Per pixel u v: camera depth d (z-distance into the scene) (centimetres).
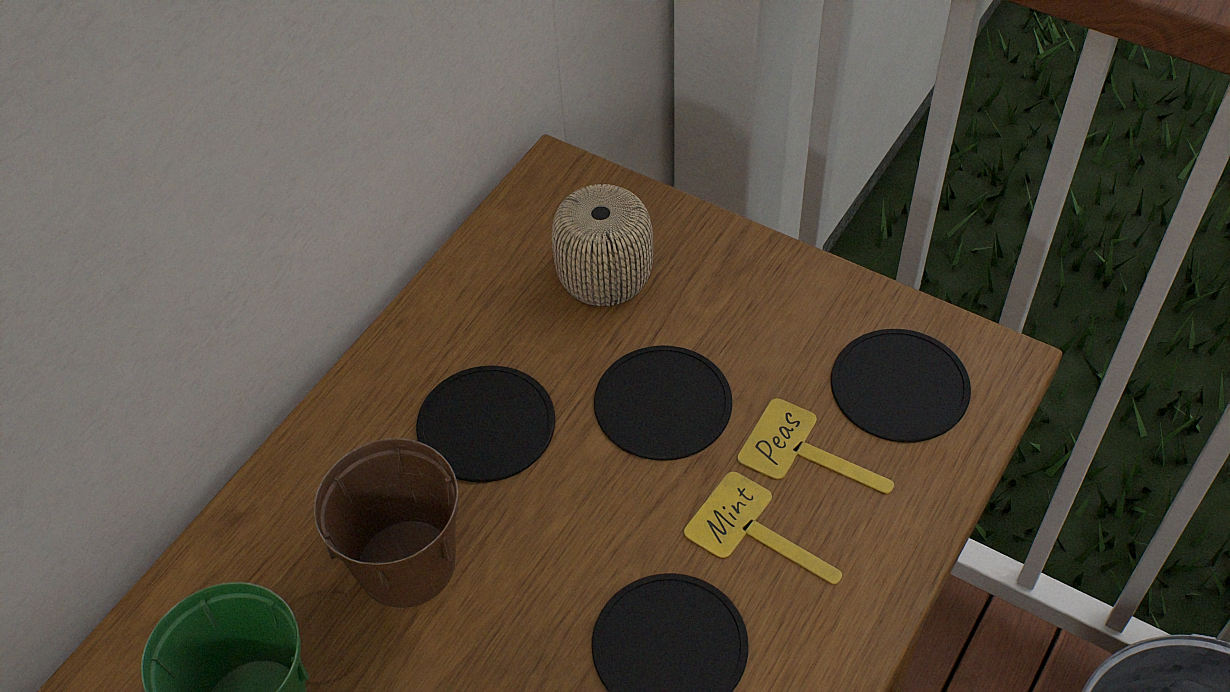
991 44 255.0
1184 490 142.3
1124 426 202.9
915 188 132.3
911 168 236.4
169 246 82.4
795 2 129.8
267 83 84.1
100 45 71.2
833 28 123.6
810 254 106.2
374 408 98.8
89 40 70.4
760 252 106.5
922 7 213.0
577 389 99.2
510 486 94.4
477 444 96.3
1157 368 209.1
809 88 179.8
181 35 76.0
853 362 99.5
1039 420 204.1
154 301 83.3
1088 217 228.2
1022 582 171.3
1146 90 246.1
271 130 86.3
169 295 84.3
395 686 85.8
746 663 85.8
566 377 99.8
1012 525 193.5
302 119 88.6
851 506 92.5
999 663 176.3
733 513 92.3
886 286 104.0
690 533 91.4
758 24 123.8
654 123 139.5
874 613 87.7
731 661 85.8
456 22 99.7
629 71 129.1
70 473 83.1
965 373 98.5
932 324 101.7
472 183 111.7
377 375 100.5
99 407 82.9
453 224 111.7
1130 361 133.2
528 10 108.0
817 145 135.5
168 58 75.9
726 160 139.3
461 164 108.8
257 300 92.5
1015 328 138.8
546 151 114.0
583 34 117.8
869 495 93.0
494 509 93.3
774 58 131.2
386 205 101.7
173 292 84.5
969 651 177.4
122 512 89.2
